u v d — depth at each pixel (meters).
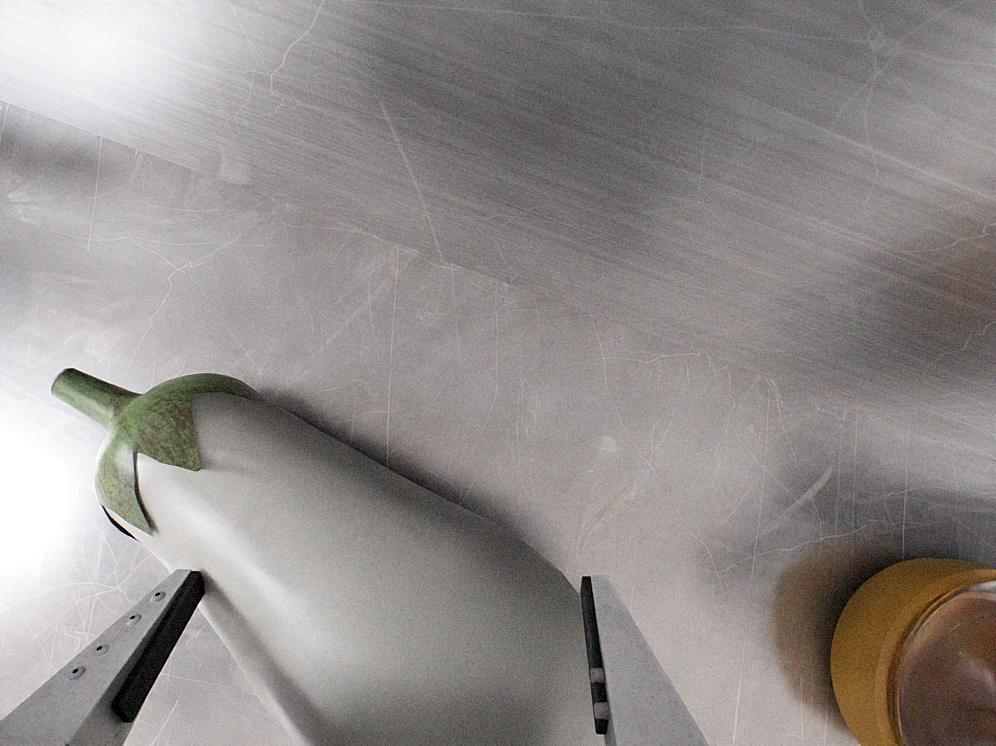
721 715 0.188
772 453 0.198
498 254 0.173
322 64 0.104
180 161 0.193
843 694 0.178
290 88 0.117
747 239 0.112
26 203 0.193
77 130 0.196
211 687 0.180
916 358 0.140
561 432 0.195
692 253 0.126
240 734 0.179
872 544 0.196
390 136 0.122
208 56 0.116
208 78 0.125
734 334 0.169
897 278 0.107
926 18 0.057
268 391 0.191
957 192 0.079
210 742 0.178
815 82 0.069
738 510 0.195
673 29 0.069
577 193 0.118
